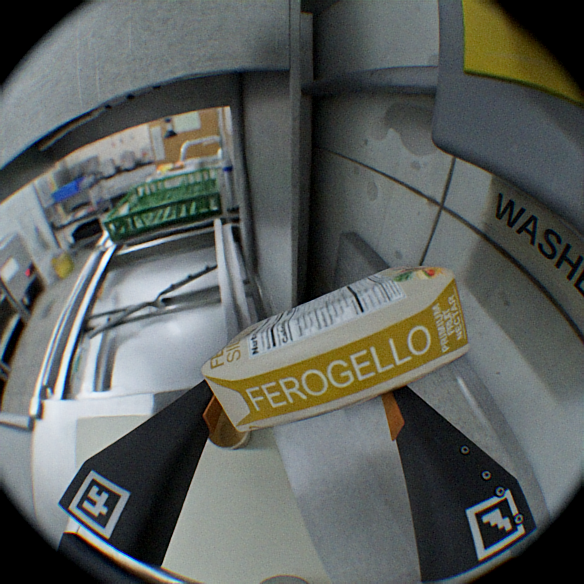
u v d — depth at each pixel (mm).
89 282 569
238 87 310
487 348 105
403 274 72
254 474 249
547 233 56
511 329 87
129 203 1010
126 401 312
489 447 76
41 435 200
